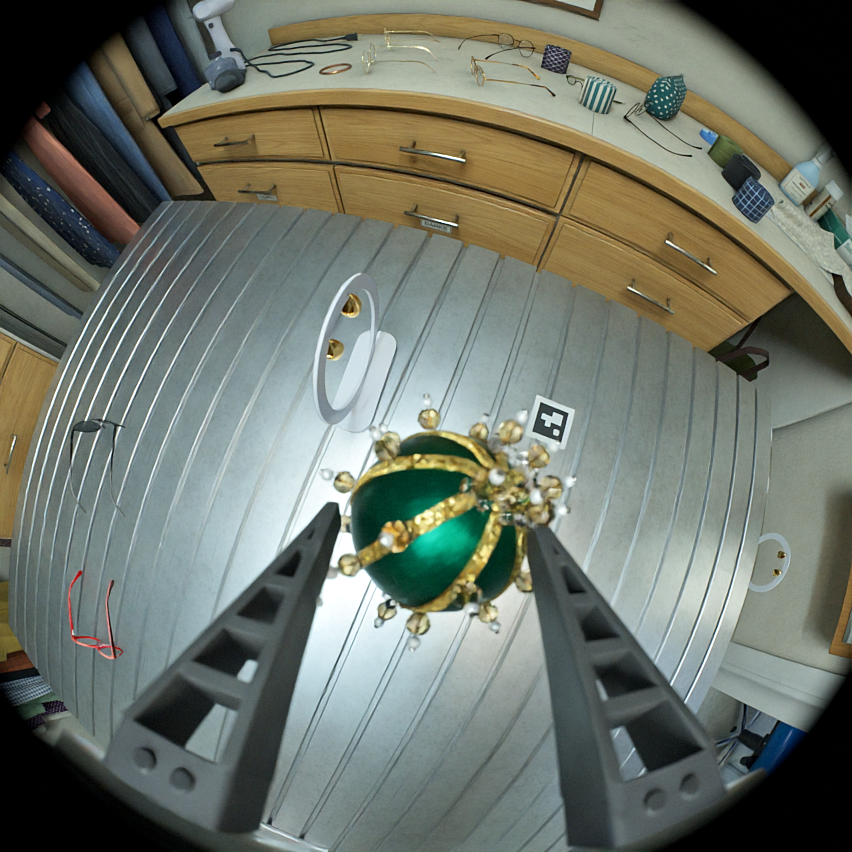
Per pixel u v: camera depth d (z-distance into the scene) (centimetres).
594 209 48.1
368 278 31.8
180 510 39.0
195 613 35.5
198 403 42.7
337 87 39.1
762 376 81.5
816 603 35.2
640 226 46.0
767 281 37.0
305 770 29.5
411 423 41.5
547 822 25.5
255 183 69.6
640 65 37.8
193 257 50.3
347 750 31.7
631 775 26.8
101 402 43.3
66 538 37.2
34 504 38.5
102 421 38.9
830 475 44.6
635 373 43.0
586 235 54.7
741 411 41.1
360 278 29.7
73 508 38.6
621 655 5.2
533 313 45.0
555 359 44.6
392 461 10.0
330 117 46.2
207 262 49.2
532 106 36.3
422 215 63.8
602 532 37.7
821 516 44.4
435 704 32.9
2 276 44.9
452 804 28.6
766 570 58.7
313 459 40.6
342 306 27.8
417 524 8.5
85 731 55.6
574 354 43.5
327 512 9.3
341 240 48.8
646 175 35.1
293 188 69.3
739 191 30.3
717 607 33.7
